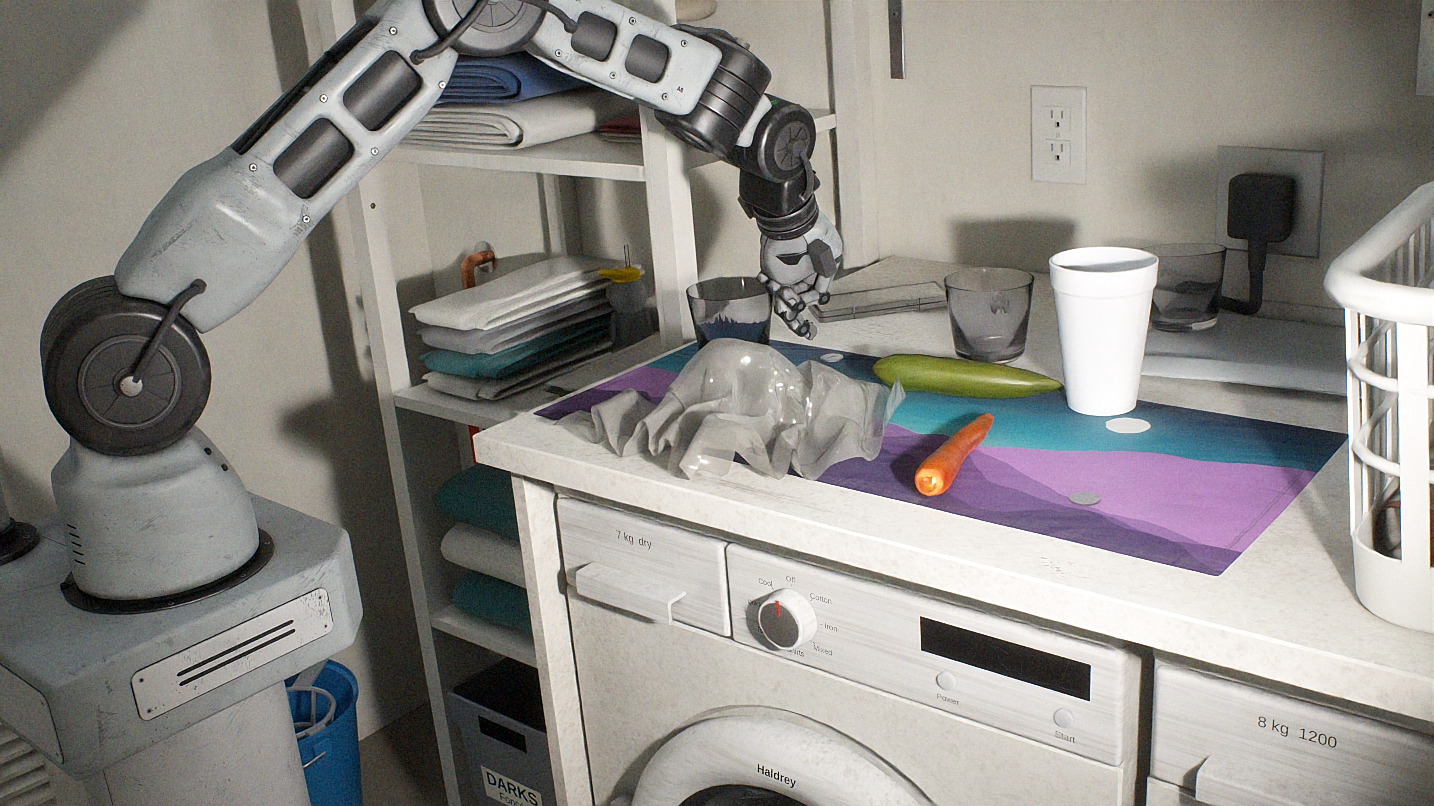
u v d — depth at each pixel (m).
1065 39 1.621
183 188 1.032
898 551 1.057
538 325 1.949
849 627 1.204
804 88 1.873
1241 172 1.535
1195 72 1.537
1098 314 1.221
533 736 2.018
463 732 2.139
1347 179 1.469
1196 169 1.570
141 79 2.022
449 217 2.421
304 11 2.212
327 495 2.397
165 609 1.043
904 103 1.784
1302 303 1.541
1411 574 0.861
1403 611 0.874
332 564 1.107
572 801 1.516
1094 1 1.584
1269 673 0.893
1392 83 1.411
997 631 1.105
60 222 1.963
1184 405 1.278
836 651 1.223
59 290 1.978
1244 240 1.557
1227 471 1.130
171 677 1.013
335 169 1.072
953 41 1.713
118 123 2.006
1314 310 1.525
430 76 1.066
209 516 1.058
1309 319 1.531
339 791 2.150
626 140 1.709
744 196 1.321
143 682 0.997
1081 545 1.030
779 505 1.138
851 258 1.866
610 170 1.591
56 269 1.970
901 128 1.798
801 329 1.416
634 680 1.419
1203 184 1.571
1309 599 0.928
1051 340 1.483
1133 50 1.574
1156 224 1.621
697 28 1.185
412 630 2.593
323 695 2.300
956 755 1.177
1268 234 1.499
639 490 1.219
